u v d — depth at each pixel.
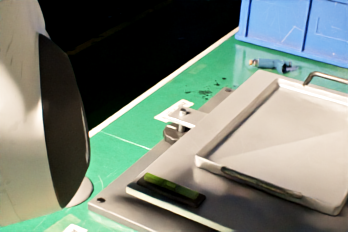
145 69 2.955
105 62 3.003
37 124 0.354
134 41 3.237
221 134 0.804
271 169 0.750
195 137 0.813
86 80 2.830
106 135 0.921
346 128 0.842
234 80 1.097
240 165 0.754
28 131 0.352
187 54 3.124
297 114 0.869
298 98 0.911
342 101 0.900
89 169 0.844
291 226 0.666
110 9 3.625
